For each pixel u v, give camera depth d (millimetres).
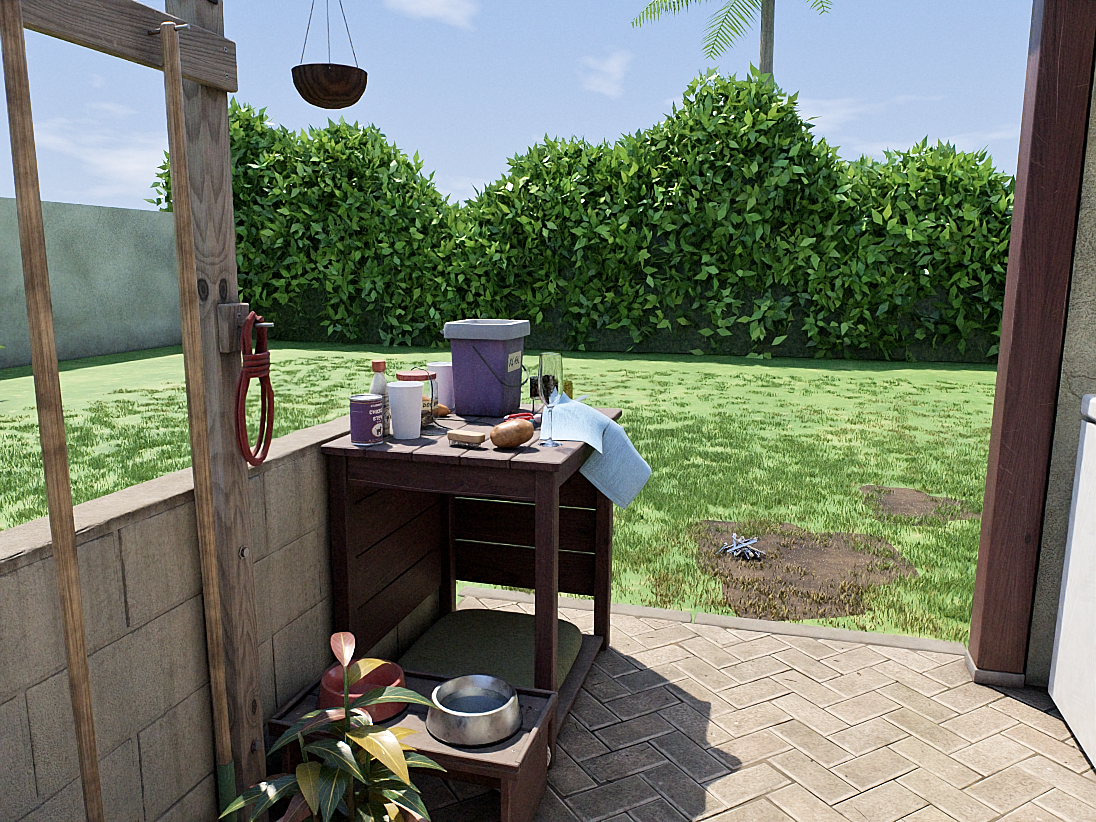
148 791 1444
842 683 2330
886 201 10486
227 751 1412
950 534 3612
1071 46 2023
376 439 1932
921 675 2376
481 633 2393
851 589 3025
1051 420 2173
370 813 1225
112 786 1362
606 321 11377
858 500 4206
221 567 1531
